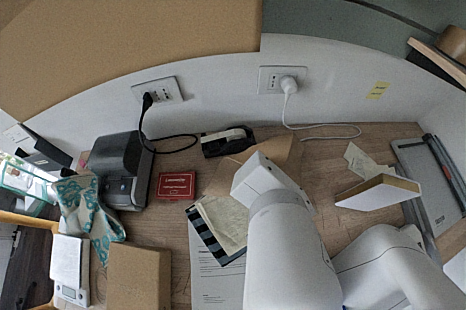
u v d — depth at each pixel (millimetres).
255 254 105
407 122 458
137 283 225
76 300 211
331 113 431
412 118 441
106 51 95
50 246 996
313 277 67
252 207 175
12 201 983
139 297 210
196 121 433
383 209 309
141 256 254
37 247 965
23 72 74
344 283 78
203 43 109
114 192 317
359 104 388
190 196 365
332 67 282
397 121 466
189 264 299
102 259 292
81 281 233
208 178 402
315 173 387
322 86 336
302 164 403
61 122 331
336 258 107
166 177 393
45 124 316
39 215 1178
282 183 188
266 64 286
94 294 241
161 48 107
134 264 245
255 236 125
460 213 208
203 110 397
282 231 110
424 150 349
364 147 413
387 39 172
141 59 112
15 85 80
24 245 948
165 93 326
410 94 319
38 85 94
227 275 283
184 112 396
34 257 896
